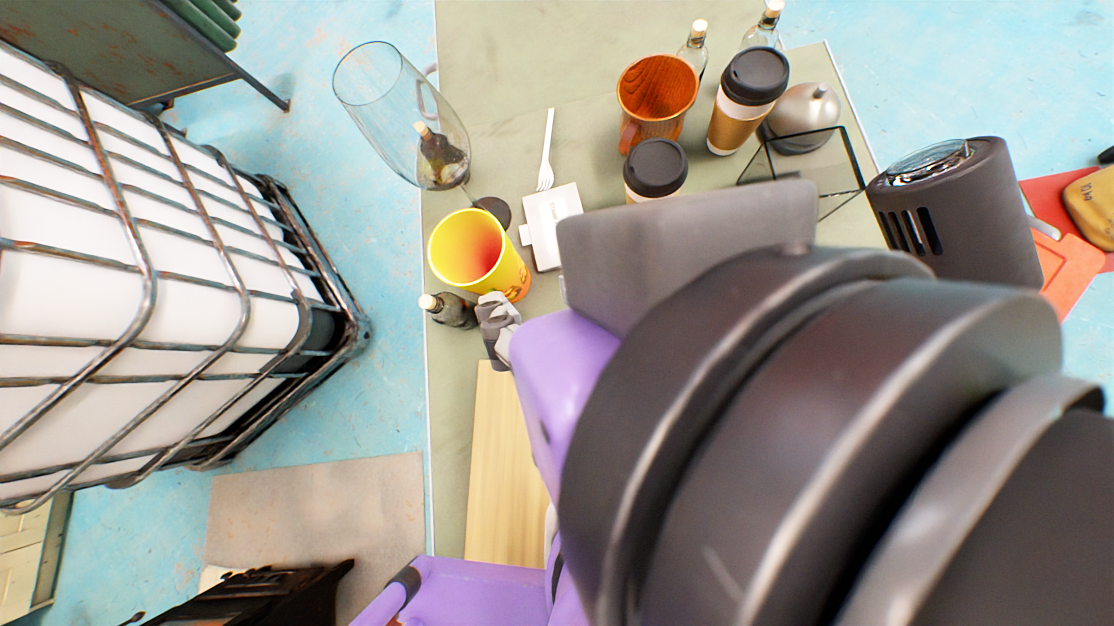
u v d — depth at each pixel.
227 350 0.967
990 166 0.154
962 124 1.284
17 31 1.368
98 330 0.736
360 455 1.382
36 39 1.403
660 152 0.309
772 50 0.311
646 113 0.415
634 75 0.361
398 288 1.524
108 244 0.790
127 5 1.335
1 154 0.733
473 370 0.401
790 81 0.416
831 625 0.052
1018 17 1.339
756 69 0.311
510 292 0.363
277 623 0.980
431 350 0.415
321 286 1.475
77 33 1.403
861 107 1.362
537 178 0.444
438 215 0.456
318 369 1.364
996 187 0.157
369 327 1.461
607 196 0.422
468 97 0.505
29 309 0.639
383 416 1.402
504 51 0.513
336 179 1.721
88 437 0.924
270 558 1.344
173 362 0.918
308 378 1.362
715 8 0.469
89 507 1.534
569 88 0.479
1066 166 1.195
